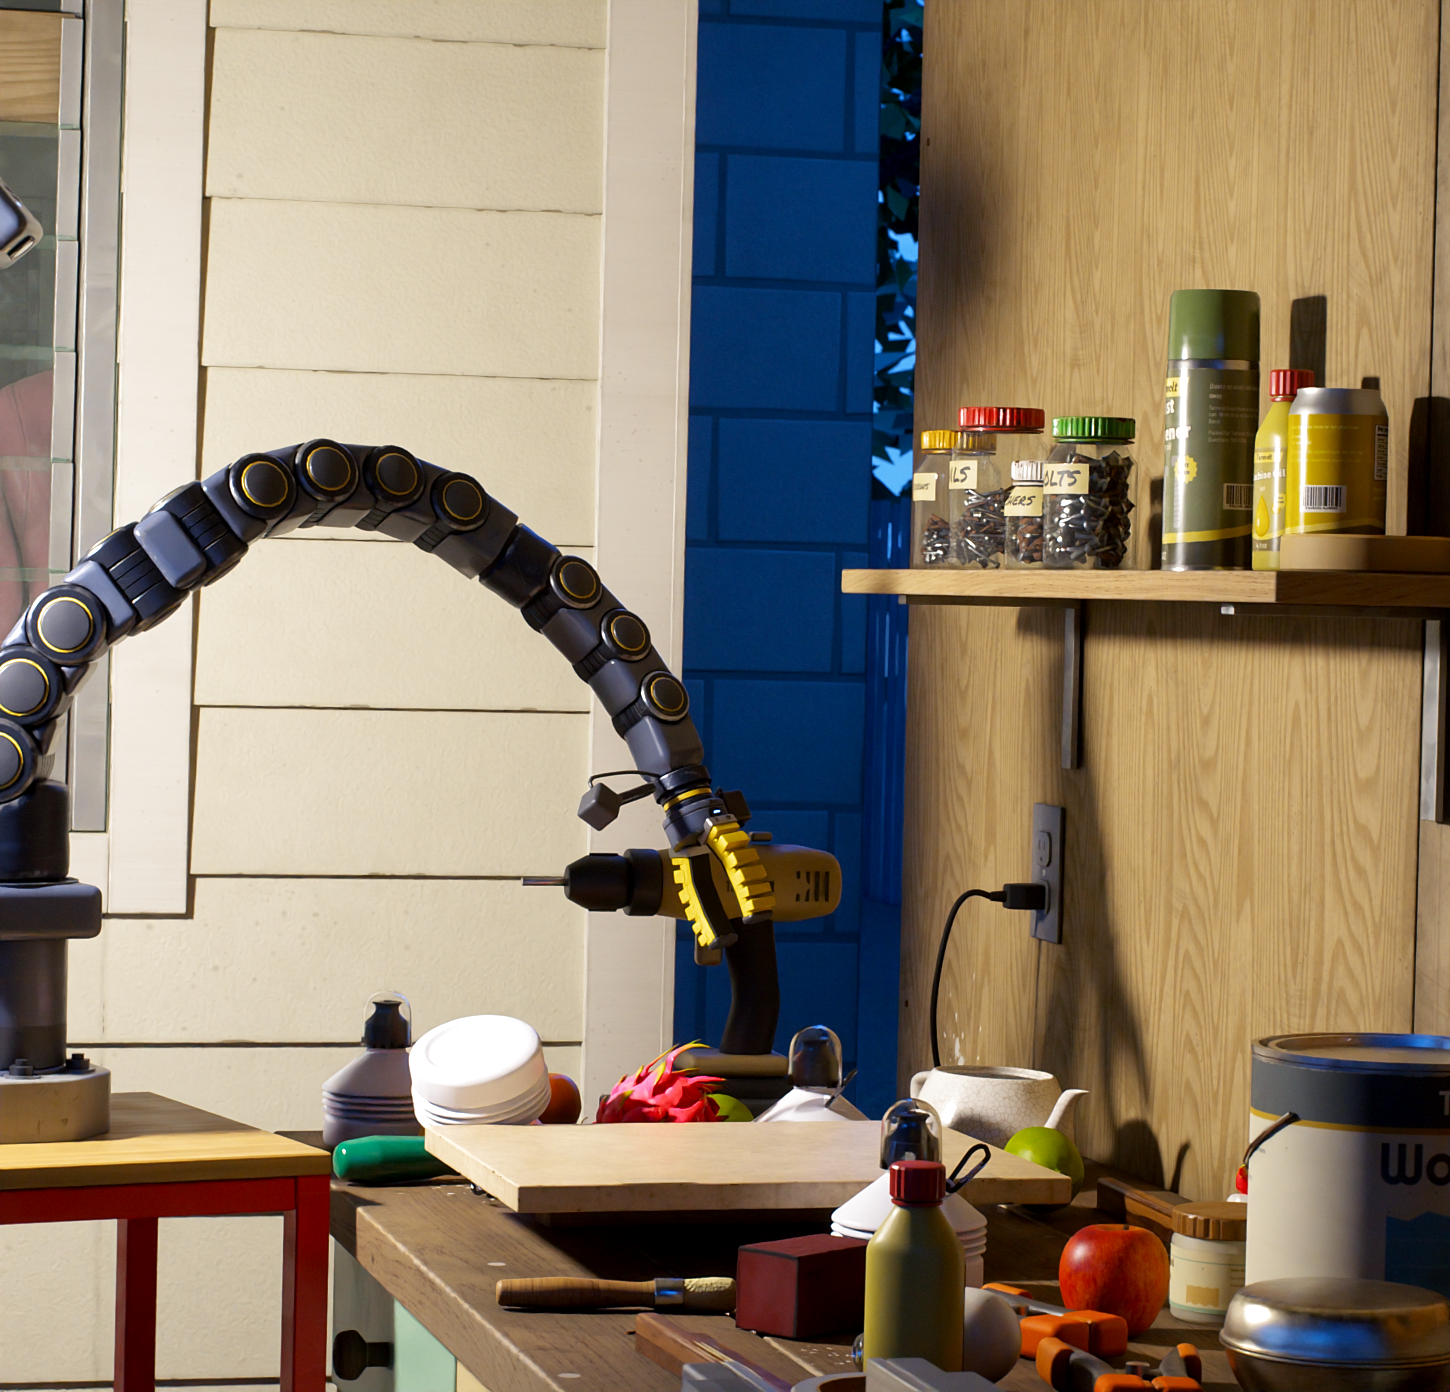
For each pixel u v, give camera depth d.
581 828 3.835
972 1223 2.658
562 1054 3.840
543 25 3.807
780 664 6.385
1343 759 2.893
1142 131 3.308
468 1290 2.654
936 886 3.797
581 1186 2.698
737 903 3.291
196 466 3.741
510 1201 2.704
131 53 3.709
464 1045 3.022
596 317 3.827
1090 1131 3.382
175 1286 3.754
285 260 3.758
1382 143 2.847
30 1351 3.721
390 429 3.785
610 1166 2.785
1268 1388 2.167
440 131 3.788
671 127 3.833
